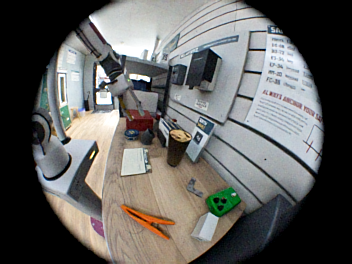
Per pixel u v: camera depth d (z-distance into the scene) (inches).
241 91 10.07
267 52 5.14
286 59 3.39
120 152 13.26
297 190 3.15
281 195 4.43
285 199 3.80
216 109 13.46
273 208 3.82
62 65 28.64
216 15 8.58
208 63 10.29
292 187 3.92
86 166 9.72
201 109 16.52
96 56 6.74
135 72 39.68
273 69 5.42
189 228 6.00
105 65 8.57
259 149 8.53
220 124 13.80
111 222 4.61
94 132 64.15
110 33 35.89
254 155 9.09
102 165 40.47
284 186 4.93
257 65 7.16
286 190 4.53
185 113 22.80
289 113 4.99
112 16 17.33
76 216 12.20
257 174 8.47
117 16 19.00
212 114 14.27
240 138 10.89
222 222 6.58
